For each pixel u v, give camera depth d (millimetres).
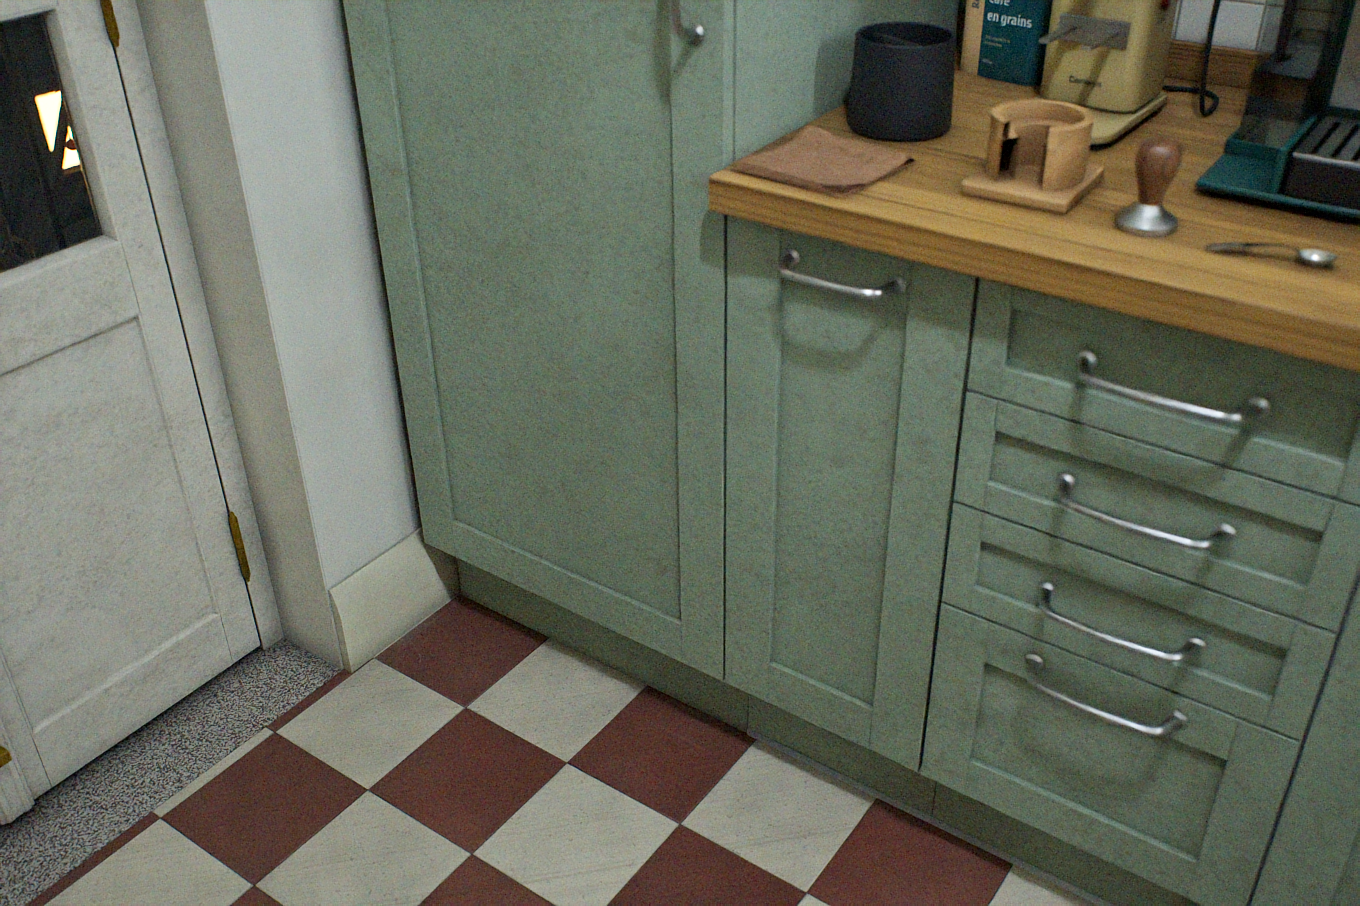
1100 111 1469
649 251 1522
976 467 1376
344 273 1801
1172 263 1160
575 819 1781
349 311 1831
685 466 1640
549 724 1938
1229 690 1315
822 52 1492
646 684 2007
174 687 1956
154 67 1615
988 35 1632
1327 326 1062
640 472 1707
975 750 1575
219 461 1897
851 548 1546
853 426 1460
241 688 2016
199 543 1913
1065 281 1181
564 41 1456
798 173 1347
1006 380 1306
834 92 1544
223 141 1599
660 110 1420
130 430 1763
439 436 1924
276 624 2094
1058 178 1271
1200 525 1260
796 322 1441
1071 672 1424
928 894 1666
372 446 1952
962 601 1470
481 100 1573
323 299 1784
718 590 1709
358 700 1989
